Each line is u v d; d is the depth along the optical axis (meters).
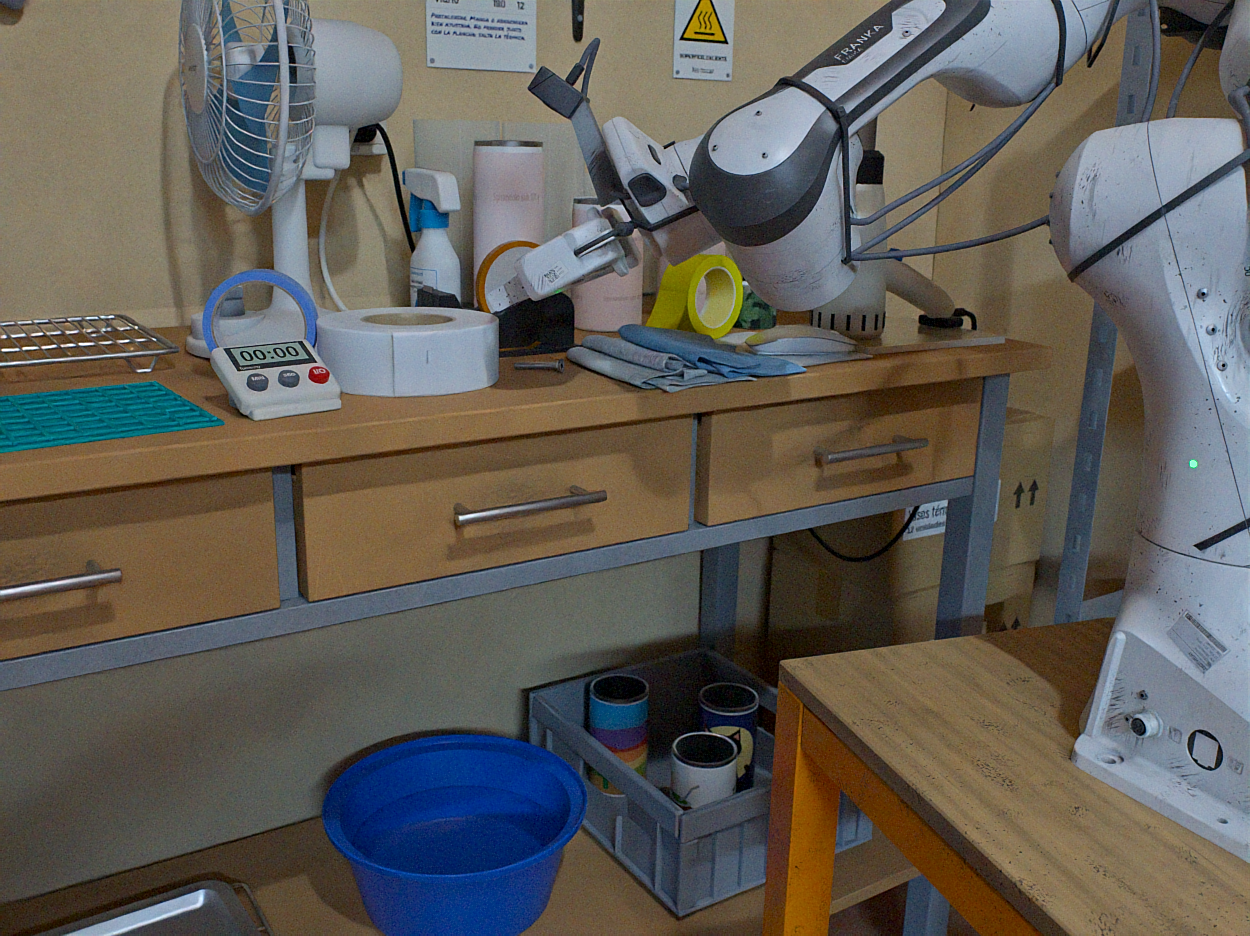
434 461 0.932
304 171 1.120
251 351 0.896
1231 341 0.645
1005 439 1.678
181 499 0.830
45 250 1.207
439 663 1.586
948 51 0.815
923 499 1.265
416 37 1.367
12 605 0.784
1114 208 0.655
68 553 0.796
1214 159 0.627
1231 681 0.645
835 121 0.791
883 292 1.236
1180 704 0.670
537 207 1.227
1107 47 1.603
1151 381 0.679
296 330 1.106
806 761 0.840
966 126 1.828
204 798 1.447
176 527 0.832
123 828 1.399
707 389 1.024
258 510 0.863
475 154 1.214
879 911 1.658
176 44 1.228
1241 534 0.651
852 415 1.173
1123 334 0.693
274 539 0.875
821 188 0.797
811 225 0.816
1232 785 0.645
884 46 0.808
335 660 1.501
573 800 1.343
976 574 1.340
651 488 1.057
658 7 1.532
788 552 1.793
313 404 0.883
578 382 1.022
